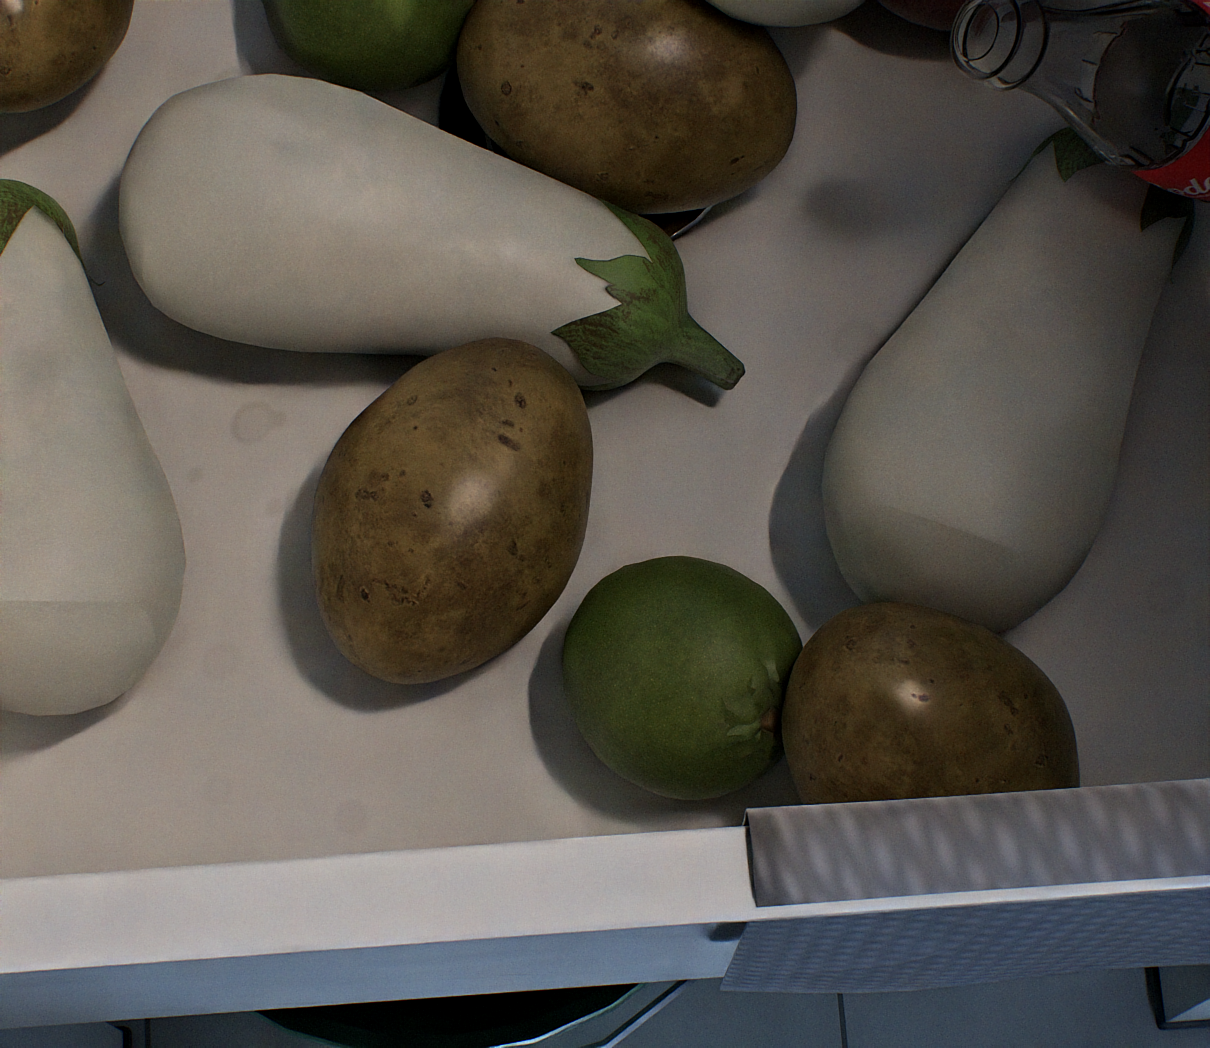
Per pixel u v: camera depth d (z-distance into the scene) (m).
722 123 0.714
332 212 0.692
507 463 0.676
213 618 0.735
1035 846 0.392
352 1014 1.050
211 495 0.745
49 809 0.721
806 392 0.751
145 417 0.752
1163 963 0.537
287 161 0.692
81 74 0.737
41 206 0.727
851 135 0.773
